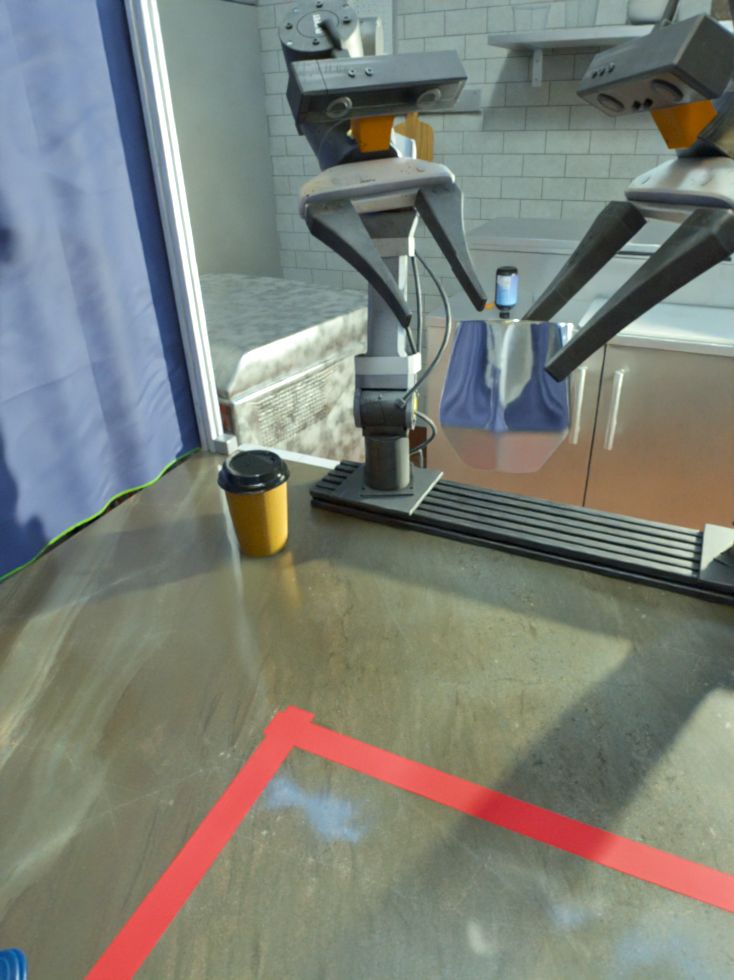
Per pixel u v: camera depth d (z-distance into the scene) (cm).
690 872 51.1
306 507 100.9
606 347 180.0
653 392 175.7
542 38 187.9
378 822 56.1
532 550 87.2
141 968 46.6
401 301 44.6
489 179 240.5
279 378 157.1
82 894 51.3
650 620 76.5
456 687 68.9
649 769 59.4
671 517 190.0
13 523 87.1
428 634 76.0
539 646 73.6
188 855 54.0
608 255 43.1
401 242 86.2
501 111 228.1
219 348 150.9
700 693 66.8
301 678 70.8
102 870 53.0
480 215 247.9
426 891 50.8
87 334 93.7
